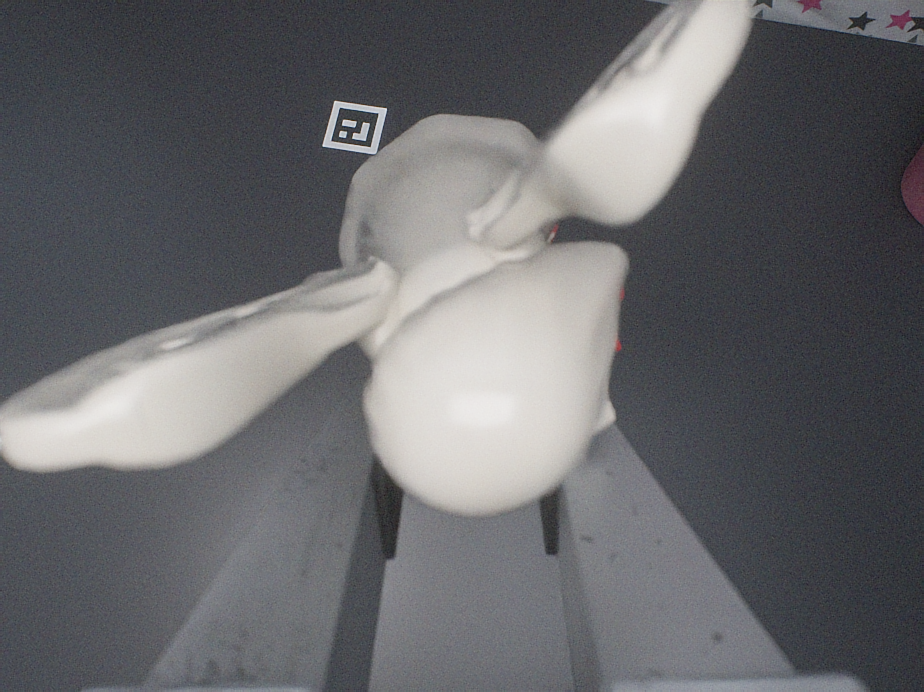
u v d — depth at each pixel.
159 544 0.519
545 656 0.496
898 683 0.491
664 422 0.551
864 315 0.581
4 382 0.558
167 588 0.509
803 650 0.498
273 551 0.095
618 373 0.563
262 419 0.549
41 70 0.655
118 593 0.507
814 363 0.567
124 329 0.573
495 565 0.515
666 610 0.082
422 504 0.529
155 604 0.505
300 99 0.646
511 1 0.685
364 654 0.099
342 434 0.120
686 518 0.527
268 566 0.092
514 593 0.509
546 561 0.516
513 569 0.514
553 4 0.684
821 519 0.527
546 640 0.499
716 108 0.646
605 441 0.114
